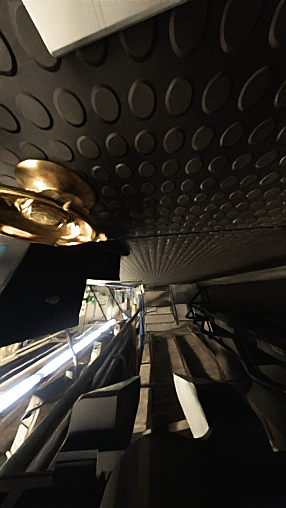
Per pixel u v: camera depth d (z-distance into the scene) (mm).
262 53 64
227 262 644
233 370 1589
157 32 57
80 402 76
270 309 1215
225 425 63
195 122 89
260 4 53
